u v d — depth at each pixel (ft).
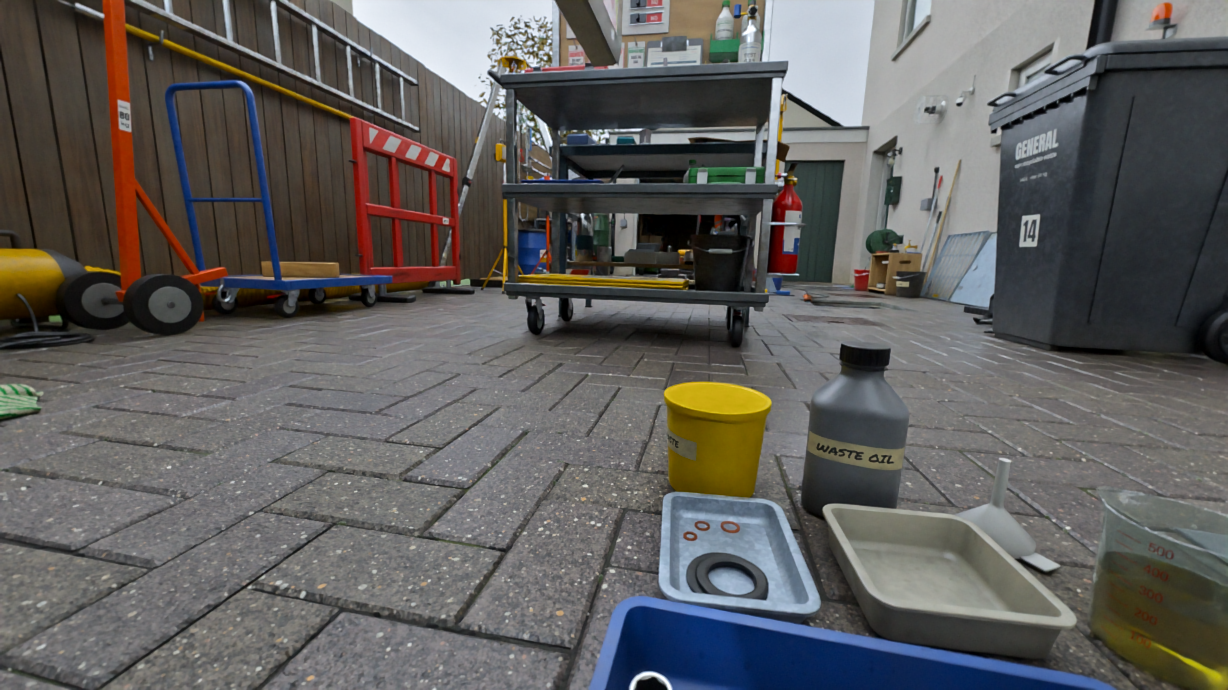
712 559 1.378
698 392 1.941
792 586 1.295
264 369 3.576
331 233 9.309
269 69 7.808
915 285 14.747
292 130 8.305
